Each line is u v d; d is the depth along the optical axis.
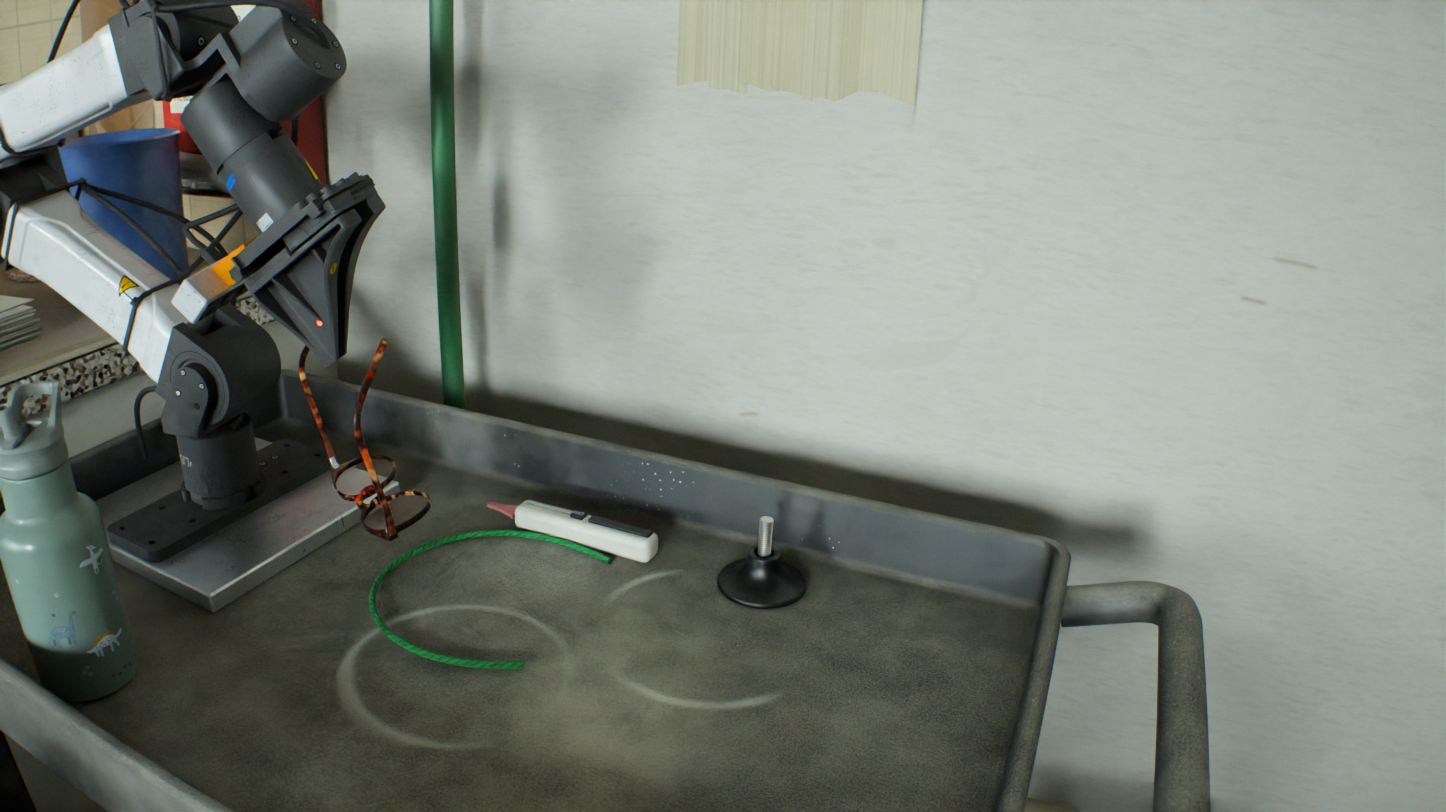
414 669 0.587
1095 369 0.732
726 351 0.861
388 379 1.040
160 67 0.563
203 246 0.674
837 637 0.640
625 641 0.628
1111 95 0.659
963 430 0.795
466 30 0.857
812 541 0.736
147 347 0.665
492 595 0.671
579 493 0.811
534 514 0.746
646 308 0.879
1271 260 0.648
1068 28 0.655
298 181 0.615
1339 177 0.607
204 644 0.590
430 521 0.764
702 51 0.774
